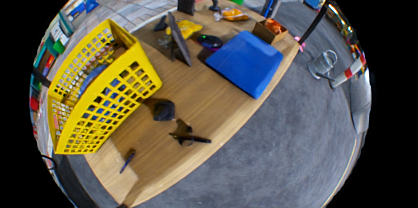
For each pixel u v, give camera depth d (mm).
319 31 1098
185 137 369
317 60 607
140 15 965
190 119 396
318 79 695
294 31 916
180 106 412
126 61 221
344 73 450
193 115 401
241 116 400
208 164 517
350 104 606
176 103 415
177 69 463
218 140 373
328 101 624
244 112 404
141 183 311
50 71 835
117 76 229
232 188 466
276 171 484
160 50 500
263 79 418
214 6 593
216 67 440
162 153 356
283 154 517
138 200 279
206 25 565
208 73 456
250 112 404
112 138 365
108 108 271
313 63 663
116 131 375
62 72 239
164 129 384
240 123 391
